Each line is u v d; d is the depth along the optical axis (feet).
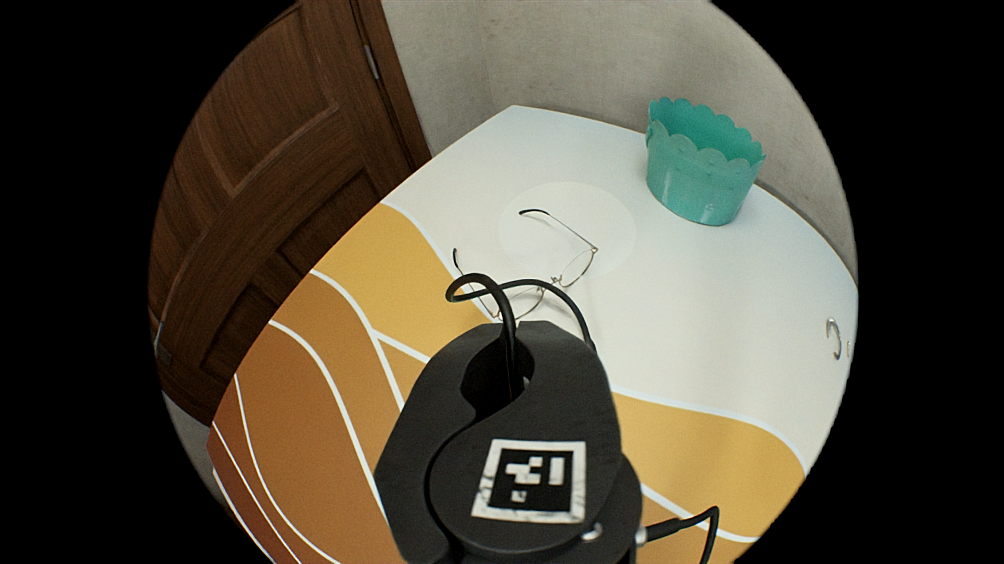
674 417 0.761
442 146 2.734
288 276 1.993
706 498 0.576
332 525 0.667
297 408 0.944
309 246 2.074
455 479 0.194
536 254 1.182
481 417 0.390
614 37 1.577
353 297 1.207
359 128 1.925
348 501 0.730
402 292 1.178
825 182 0.930
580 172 1.442
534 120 1.848
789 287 0.886
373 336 1.084
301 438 0.870
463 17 1.921
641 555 0.524
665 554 0.497
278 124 1.346
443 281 1.177
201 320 1.309
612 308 1.004
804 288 0.856
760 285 0.931
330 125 1.705
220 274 1.406
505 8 1.792
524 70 2.368
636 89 1.886
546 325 0.464
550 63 2.150
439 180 1.575
